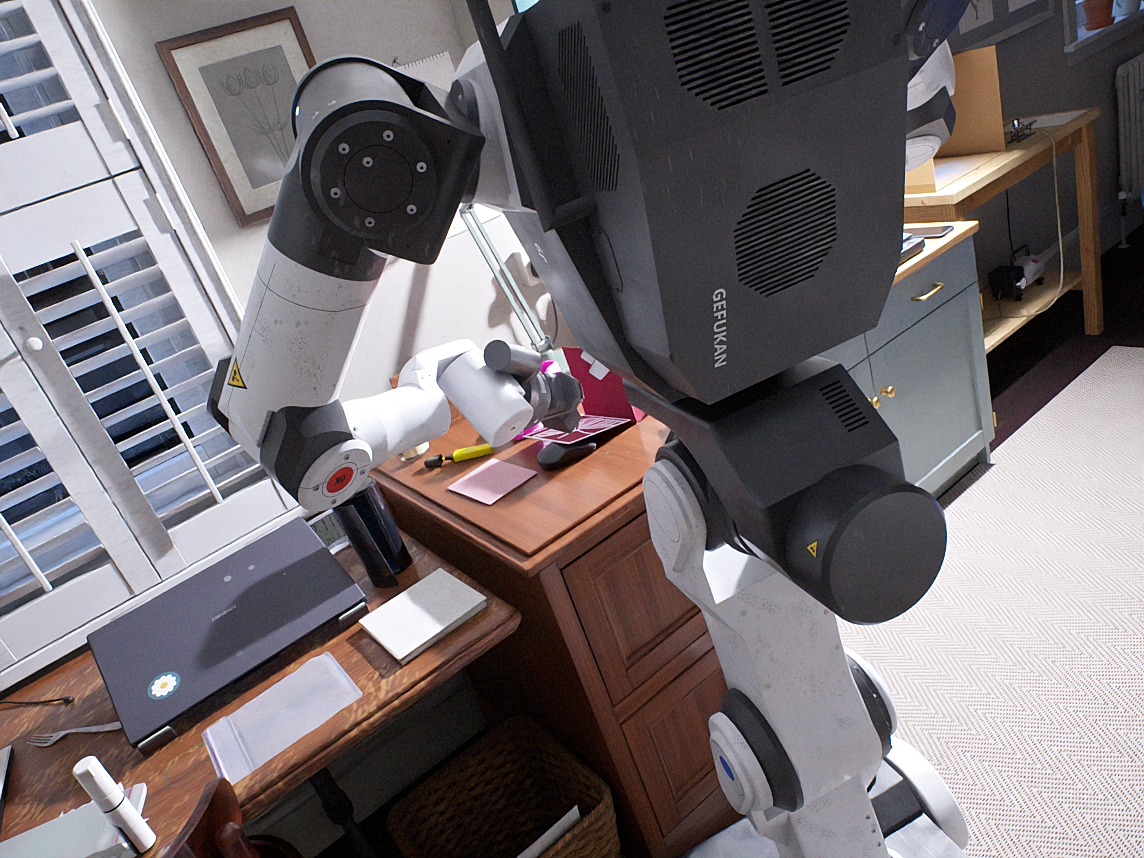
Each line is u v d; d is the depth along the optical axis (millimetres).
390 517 1349
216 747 1097
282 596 1282
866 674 902
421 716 1931
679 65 461
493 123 576
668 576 877
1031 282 2760
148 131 1375
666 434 1329
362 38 1594
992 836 1382
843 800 960
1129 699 1528
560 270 636
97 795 913
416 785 1925
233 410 654
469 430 1626
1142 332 2719
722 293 541
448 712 1965
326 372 647
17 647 1410
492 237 1828
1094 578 1822
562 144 565
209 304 1485
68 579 1475
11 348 1328
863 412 638
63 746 1217
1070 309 3034
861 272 582
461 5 1645
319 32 1548
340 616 1254
